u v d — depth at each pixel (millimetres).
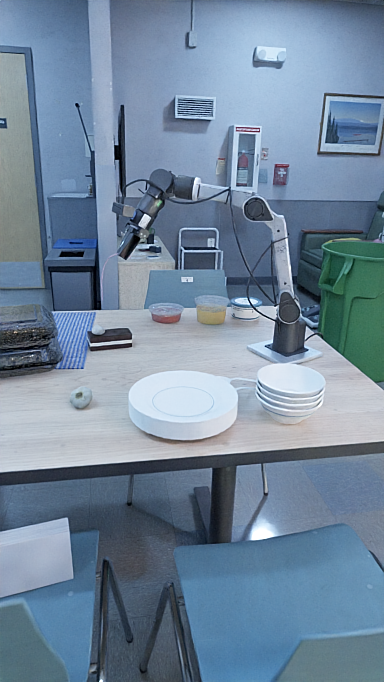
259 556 976
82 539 999
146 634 1270
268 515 1717
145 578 1441
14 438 862
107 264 3089
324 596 890
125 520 1673
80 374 1129
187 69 4184
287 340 1247
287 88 4386
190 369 1174
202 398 953
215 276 2015
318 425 935
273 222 1155
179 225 4667
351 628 830
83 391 969
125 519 1678
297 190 4749
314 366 1213
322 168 4713
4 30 3849
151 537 1600
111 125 2800
